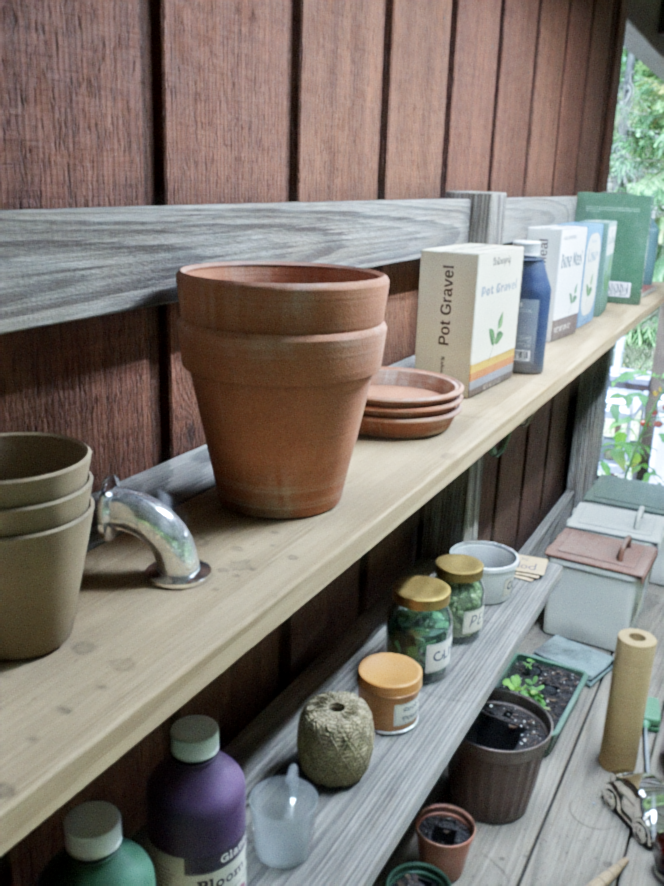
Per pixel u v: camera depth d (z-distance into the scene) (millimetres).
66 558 418
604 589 1819
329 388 578
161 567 516
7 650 424
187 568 516
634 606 1831
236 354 558
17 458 456
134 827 825
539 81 1624
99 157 639
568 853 1287
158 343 755
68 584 427
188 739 597
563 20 1705
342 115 961
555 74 1716
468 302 946
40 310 530
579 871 1254
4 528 393
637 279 1772
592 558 1830
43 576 411
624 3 2134
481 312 960
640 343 14655
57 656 436
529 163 1653
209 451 628
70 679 417
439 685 1031
